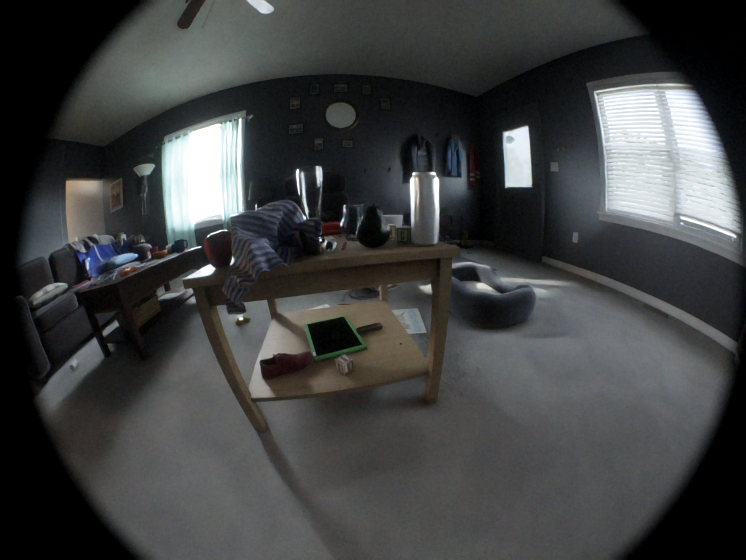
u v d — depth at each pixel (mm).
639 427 266
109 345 701
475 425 536
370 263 435
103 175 1303
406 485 384
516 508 260
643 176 821
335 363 621
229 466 373
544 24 661
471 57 1624
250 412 484
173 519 142
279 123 2201
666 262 750
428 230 470
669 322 644
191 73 1110
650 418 259
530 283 1643
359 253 443
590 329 879
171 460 307
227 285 348
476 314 1030
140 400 459
